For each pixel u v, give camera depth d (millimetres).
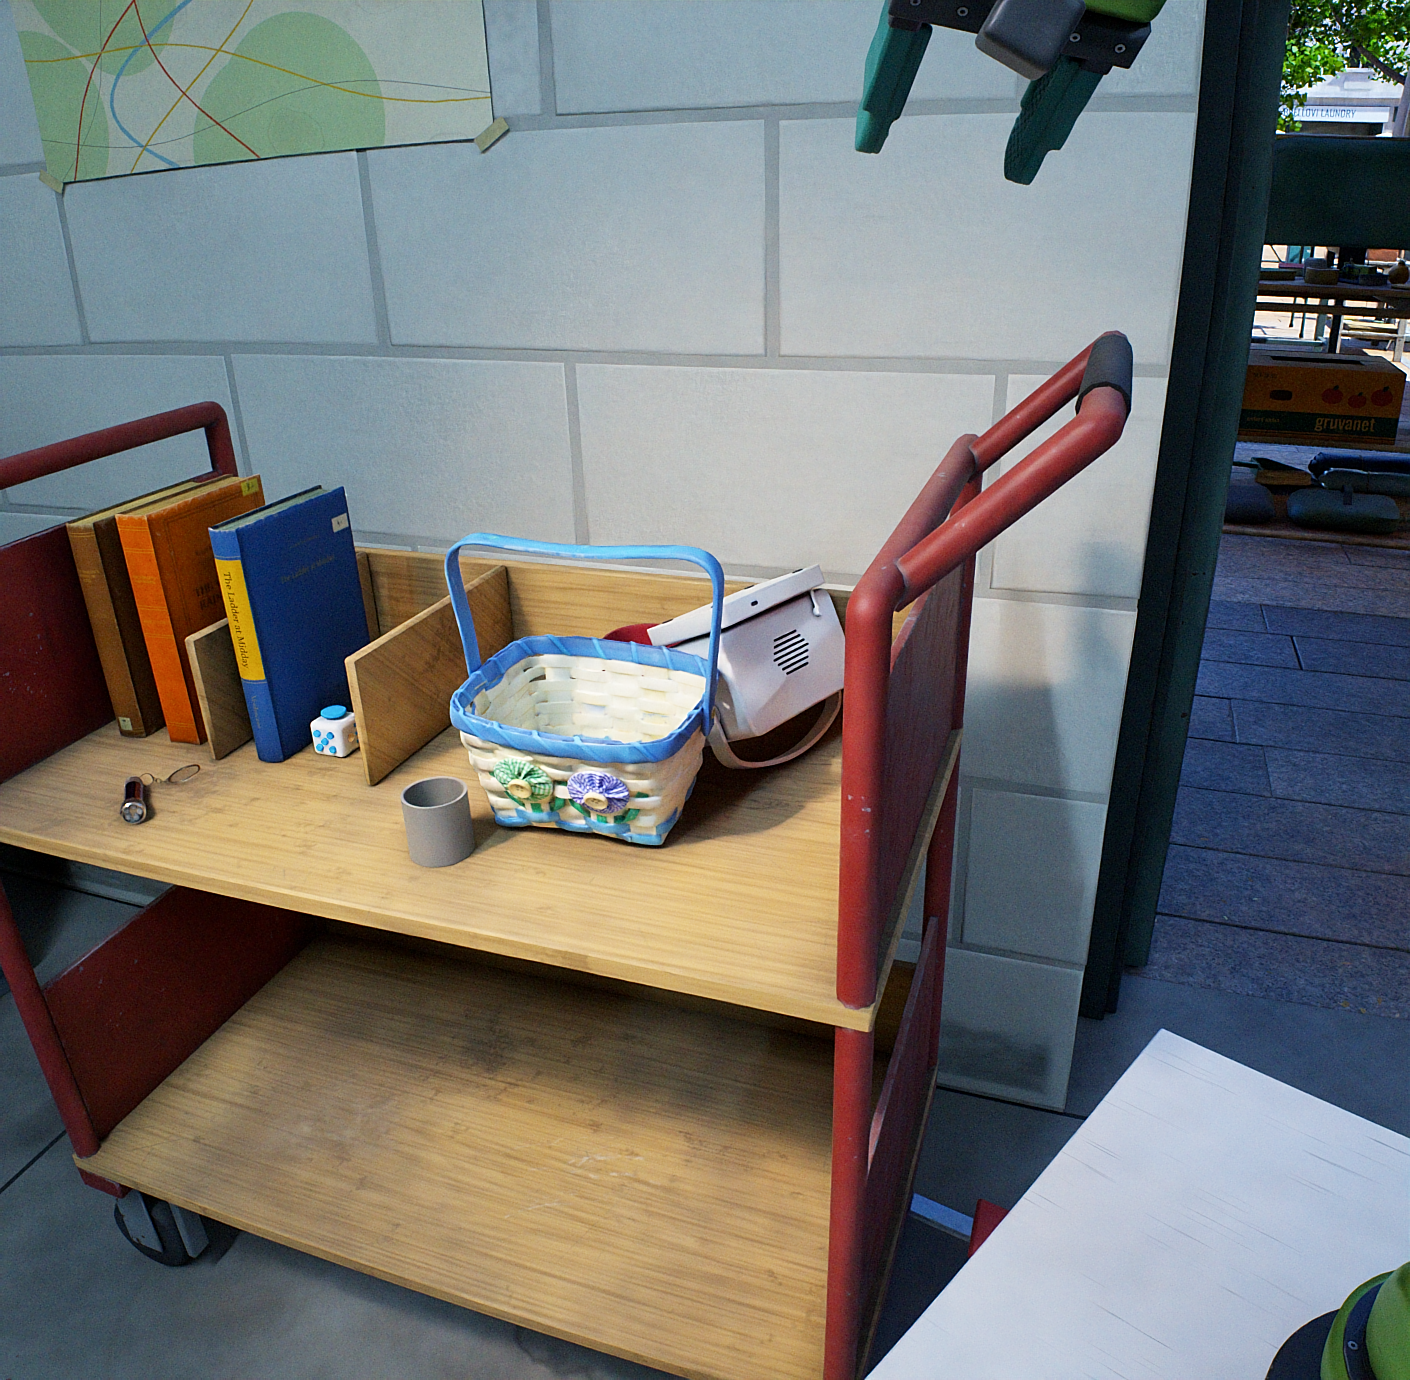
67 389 1431
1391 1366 455
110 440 1030
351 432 1313
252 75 1165
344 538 1040
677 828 877
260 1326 1124
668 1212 1033
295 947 1390
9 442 1503
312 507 992
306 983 1346
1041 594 1121
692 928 759
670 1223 1022
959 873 1285
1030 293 1011
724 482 1183
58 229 1333
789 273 1074
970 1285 641
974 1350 603
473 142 1123
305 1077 1202
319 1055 1232
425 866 837
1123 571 1083
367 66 1121
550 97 1081
